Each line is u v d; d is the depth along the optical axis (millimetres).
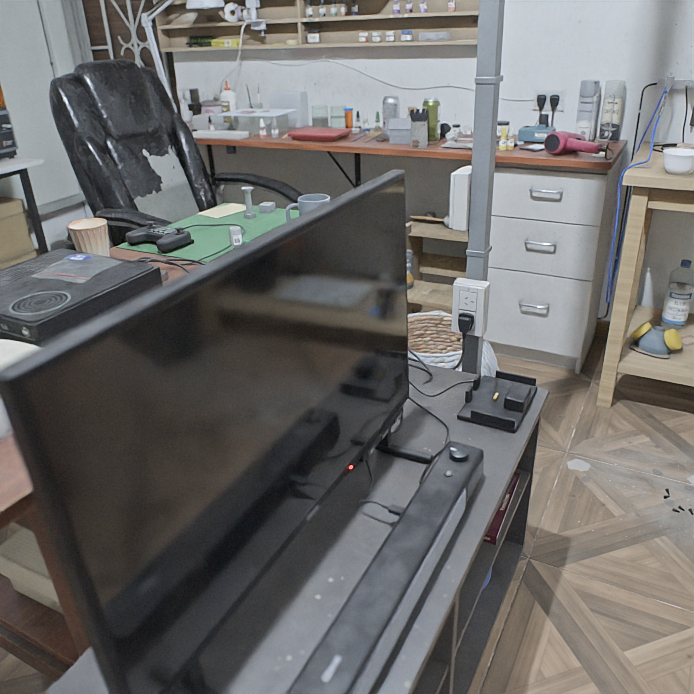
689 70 2091
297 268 775
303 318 808
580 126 2258
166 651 669
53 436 495
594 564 1544
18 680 1317
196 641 716
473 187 1331
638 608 1423
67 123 2168
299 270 780
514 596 1470
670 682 1259
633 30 2119
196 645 717
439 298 2491
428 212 2665
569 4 2176
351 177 2875
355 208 884
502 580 1440
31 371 469
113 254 1505
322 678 704
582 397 2216
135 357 560
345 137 2516
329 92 2747
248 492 761
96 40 3528
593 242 2109
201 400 653
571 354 2318
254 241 713
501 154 2099
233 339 684
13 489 740
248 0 2615
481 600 1393
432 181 2698
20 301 1120
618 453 1928
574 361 2376
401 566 846
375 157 2776
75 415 511
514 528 1522
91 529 547
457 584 889
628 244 1885
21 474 765
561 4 2187
